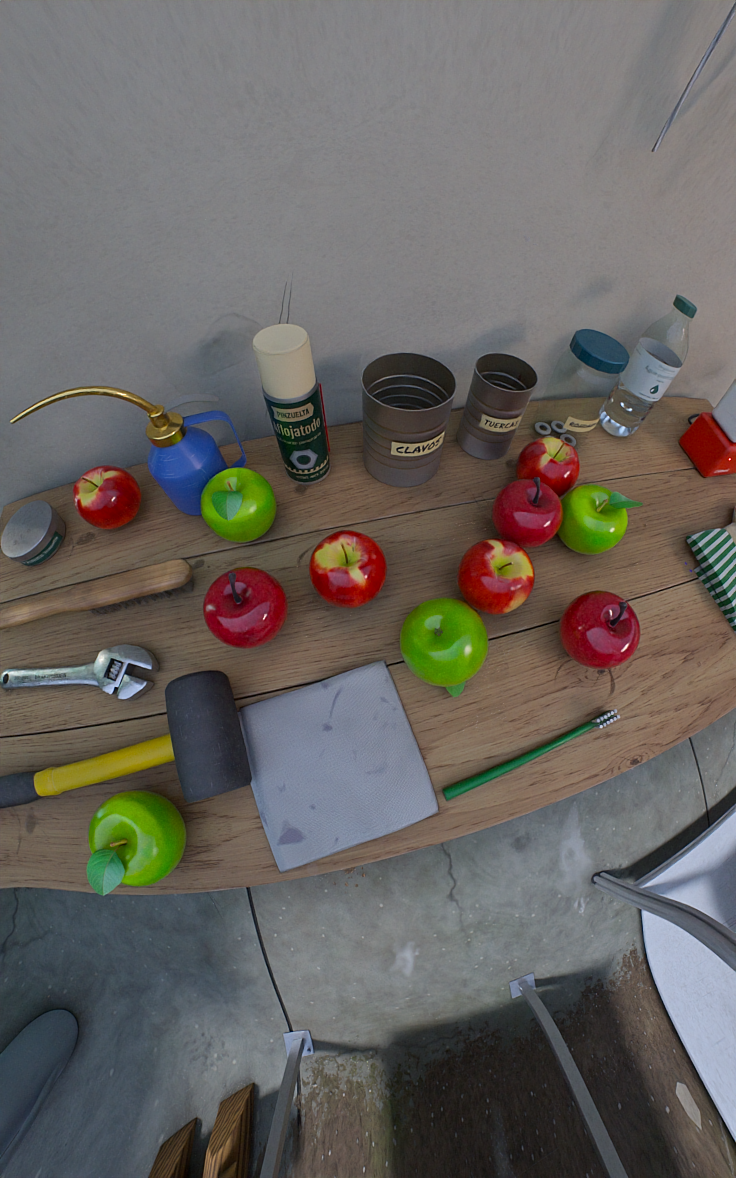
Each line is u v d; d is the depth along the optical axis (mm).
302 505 425
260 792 295
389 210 278
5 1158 550
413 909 879
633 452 485
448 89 173
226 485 362
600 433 498
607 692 341
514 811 296
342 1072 634
